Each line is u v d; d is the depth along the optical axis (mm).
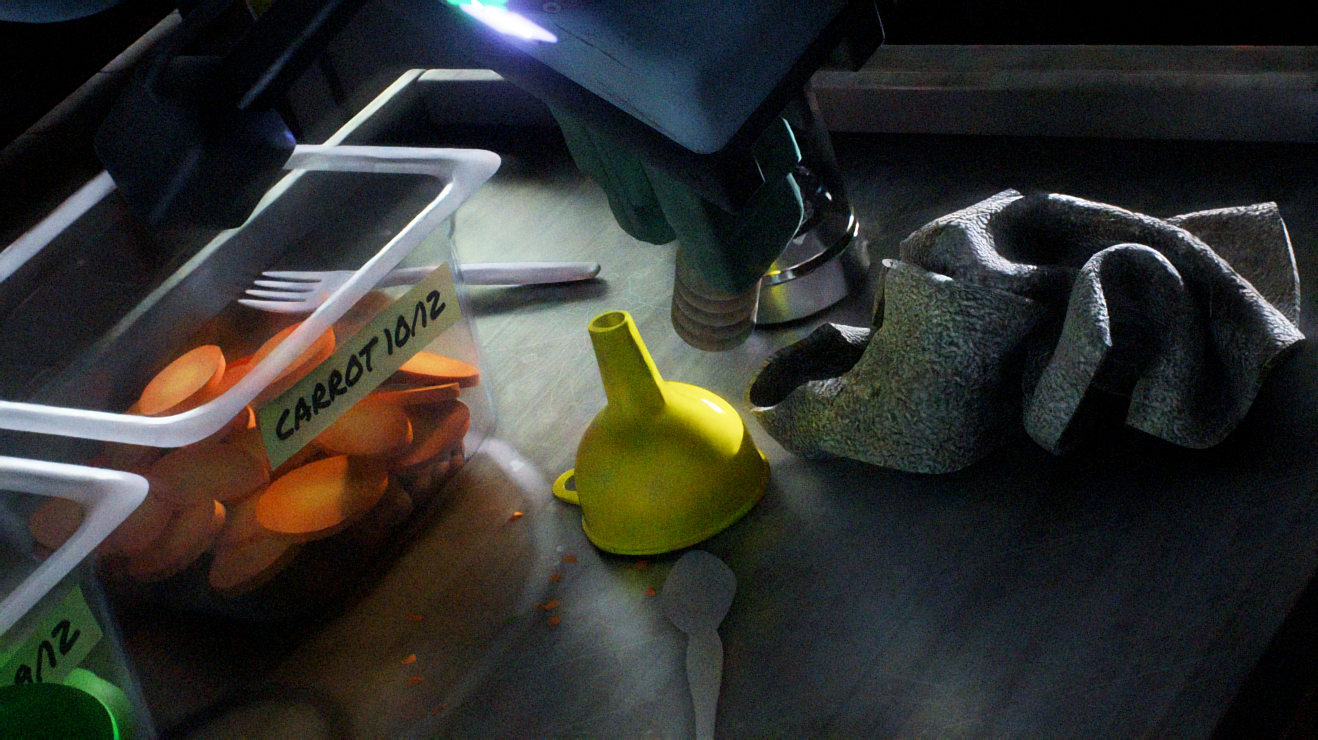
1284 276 899
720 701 821
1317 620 794
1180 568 807
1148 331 880
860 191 1052
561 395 994
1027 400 878
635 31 524
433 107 1209
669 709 825
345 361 894
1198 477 840
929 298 882
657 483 882
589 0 526
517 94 1177
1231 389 863
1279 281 899
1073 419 876
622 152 617
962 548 847
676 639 853
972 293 874
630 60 524
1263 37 2940
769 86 543
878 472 894
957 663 802
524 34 549
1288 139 983
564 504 934
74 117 3771
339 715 871
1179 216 934
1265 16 2978
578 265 1061
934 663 805
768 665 828
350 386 897
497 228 1117
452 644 887
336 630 913
